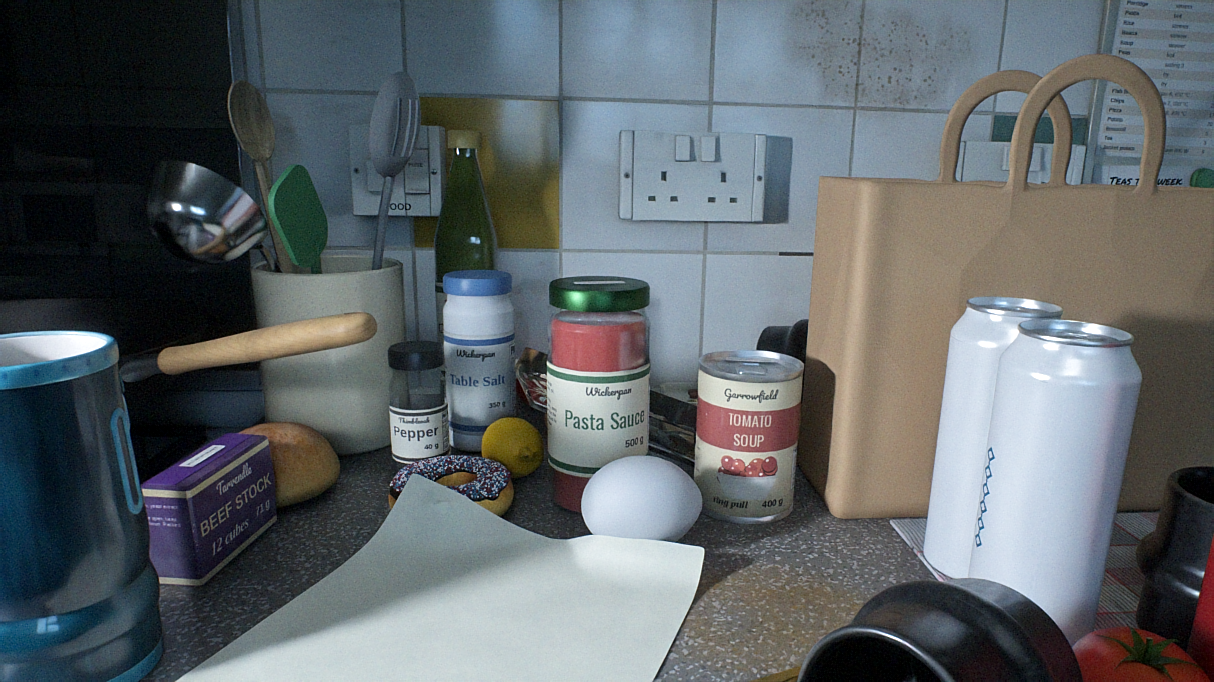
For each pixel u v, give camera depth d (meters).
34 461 0.333
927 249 0.536
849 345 0.552
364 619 0.441
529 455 0.605
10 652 0.344
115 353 0.364
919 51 0.814
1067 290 0.553
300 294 0.630
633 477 0.502
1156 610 0.421
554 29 0.779
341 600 0.459
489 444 0.619
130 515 0.372
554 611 0.455
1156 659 0.345
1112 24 0.816
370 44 0.767
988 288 0.547
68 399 0.339
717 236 0.844
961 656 0.278
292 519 0.559
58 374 0.333
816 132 0.826
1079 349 0.375
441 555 0.513
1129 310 0.561
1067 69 0.514
